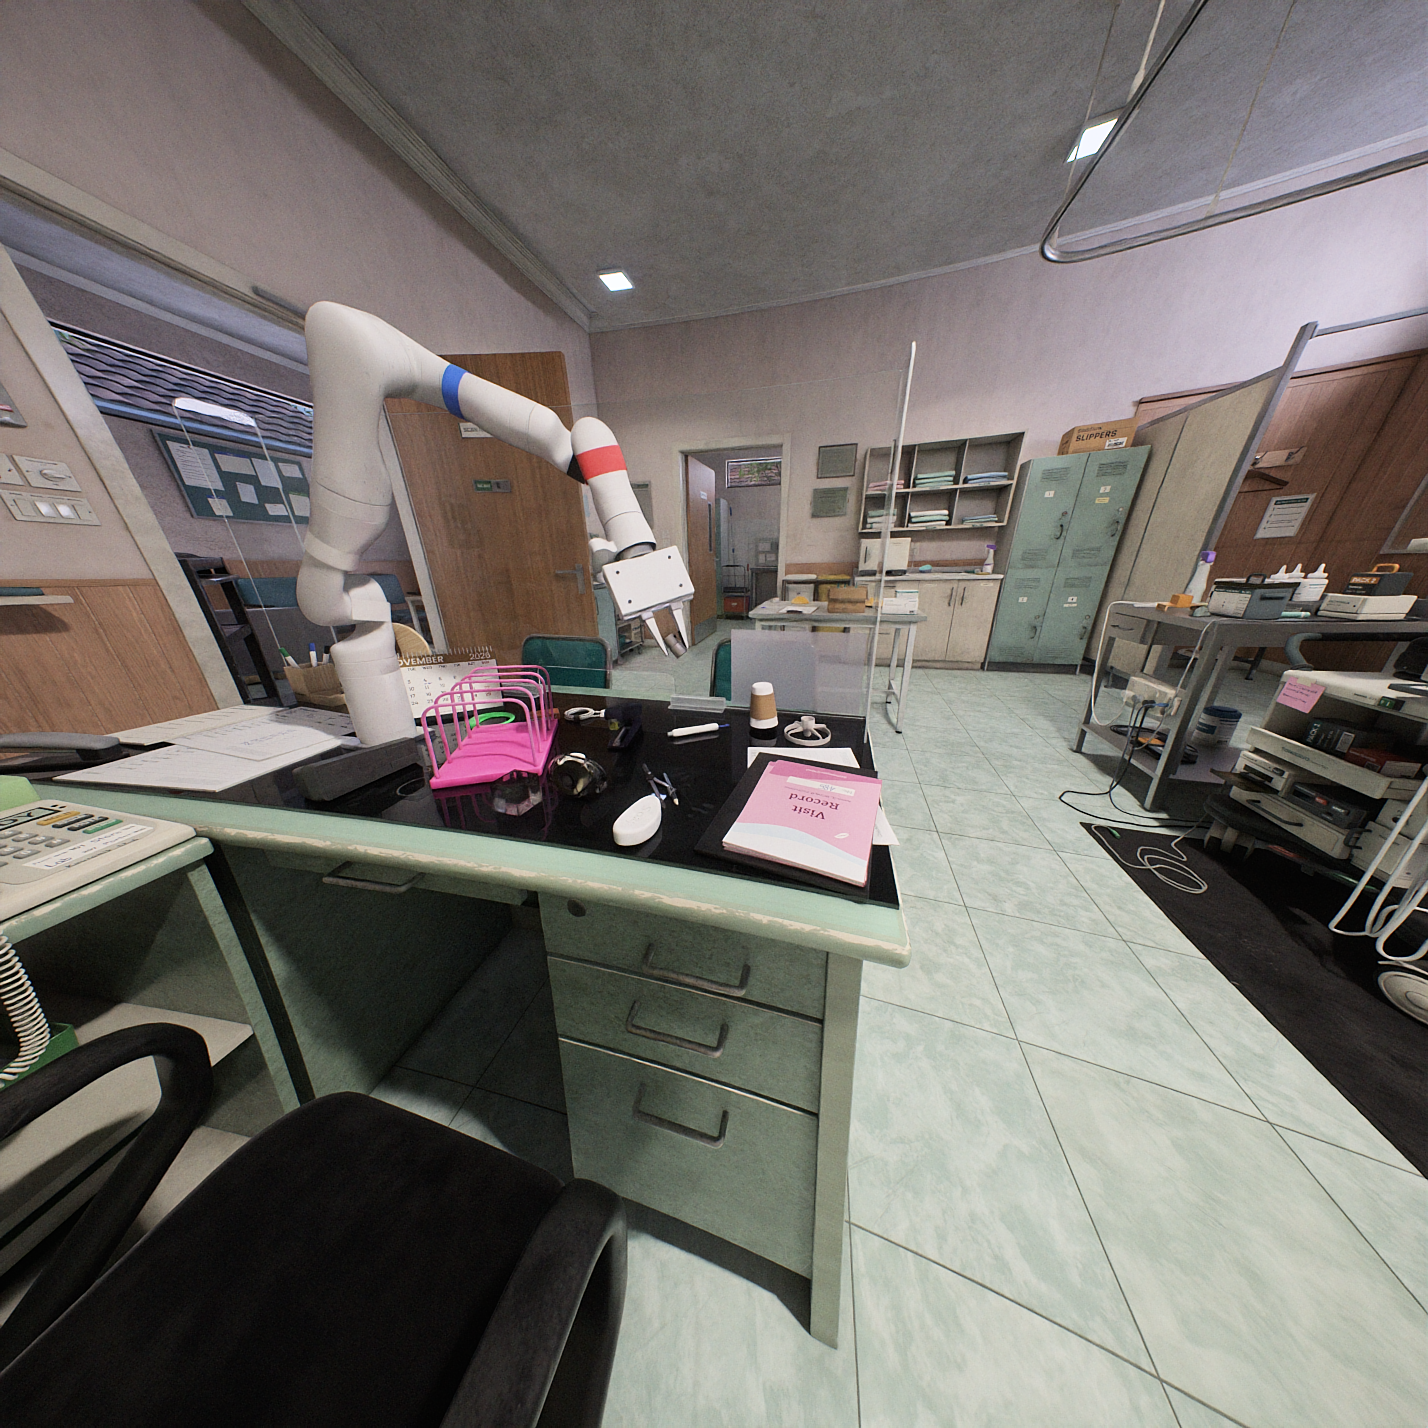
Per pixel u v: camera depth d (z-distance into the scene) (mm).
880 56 2017
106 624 1771
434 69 2085
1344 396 3474
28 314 1651
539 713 1051
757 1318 745
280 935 826
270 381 4359
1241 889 1577
